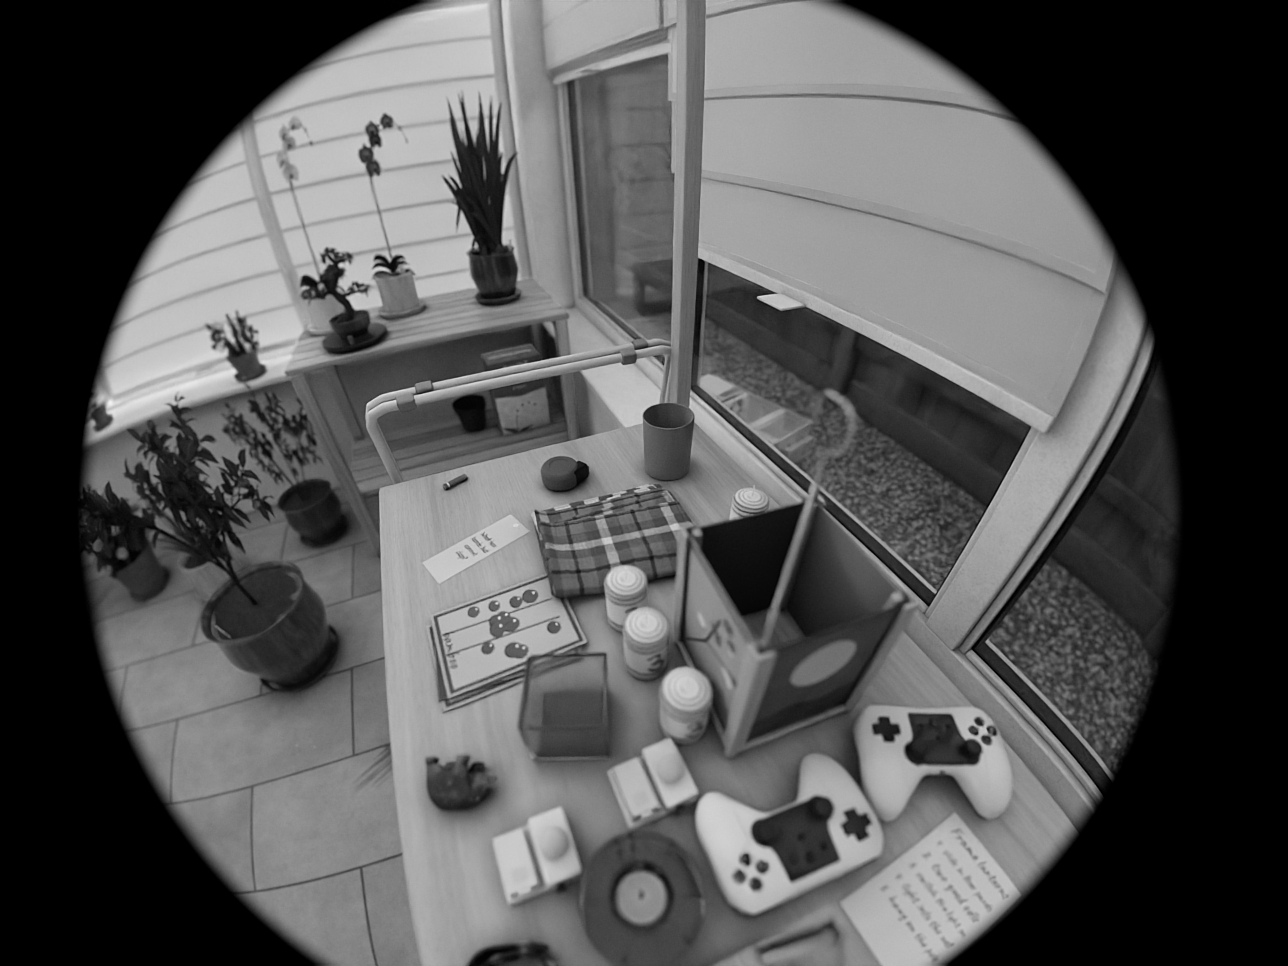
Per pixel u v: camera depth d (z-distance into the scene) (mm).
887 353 2164
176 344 1616
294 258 1634
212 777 1148
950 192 479
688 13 516
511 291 1608
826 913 221
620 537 670
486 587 641
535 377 790
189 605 1618
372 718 1310
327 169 1499
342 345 1335
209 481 1874
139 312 1466
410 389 746
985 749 410
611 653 560
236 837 1033
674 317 811
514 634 576
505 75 1556
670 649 562
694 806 432
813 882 348
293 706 1331
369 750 1239
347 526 1930
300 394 1334
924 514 1897
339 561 1785
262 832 1054
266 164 1398
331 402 1911
